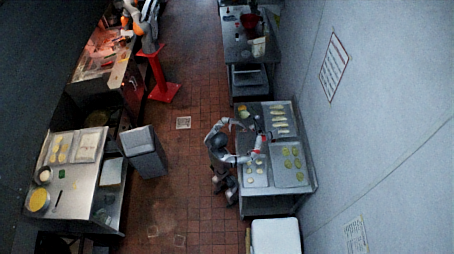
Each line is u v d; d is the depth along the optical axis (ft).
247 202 8.681
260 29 10.118
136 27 9.089
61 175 7.531
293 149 6.945
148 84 13.420
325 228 5.568
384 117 3.007
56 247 6.666
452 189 1.802
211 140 5.938
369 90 3.317
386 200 3.068
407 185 2.577
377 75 3.028
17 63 2.947
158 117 12.108
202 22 16.066
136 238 9.353
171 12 17.464
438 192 2.012
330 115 4.996
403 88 2.487
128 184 10.531
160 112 12.251
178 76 13.412
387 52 2.676
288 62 7.890
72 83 8.909
